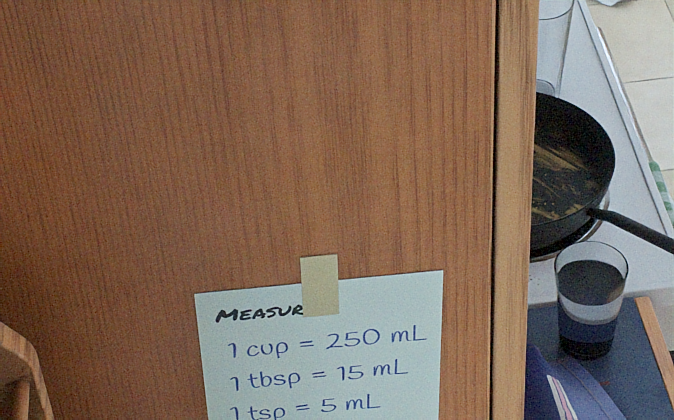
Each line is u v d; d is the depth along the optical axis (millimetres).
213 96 730
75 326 820
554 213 1931
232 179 765
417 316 847
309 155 761
